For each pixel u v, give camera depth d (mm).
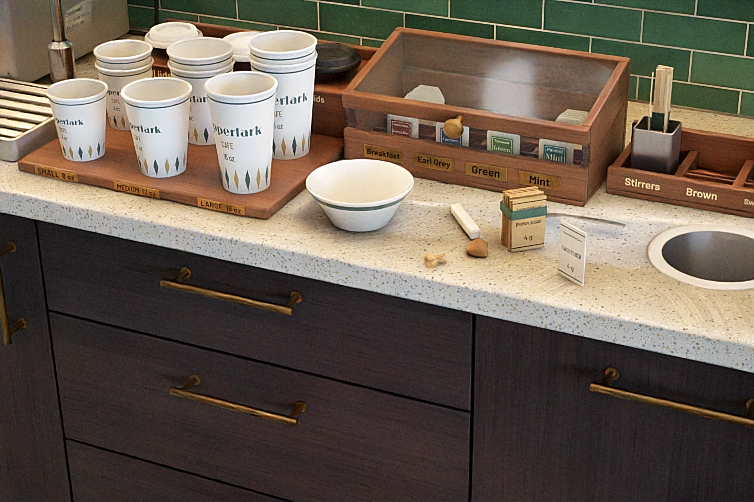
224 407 1848
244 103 1725
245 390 1876
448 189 1836
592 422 1663
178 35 2039
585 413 1662
